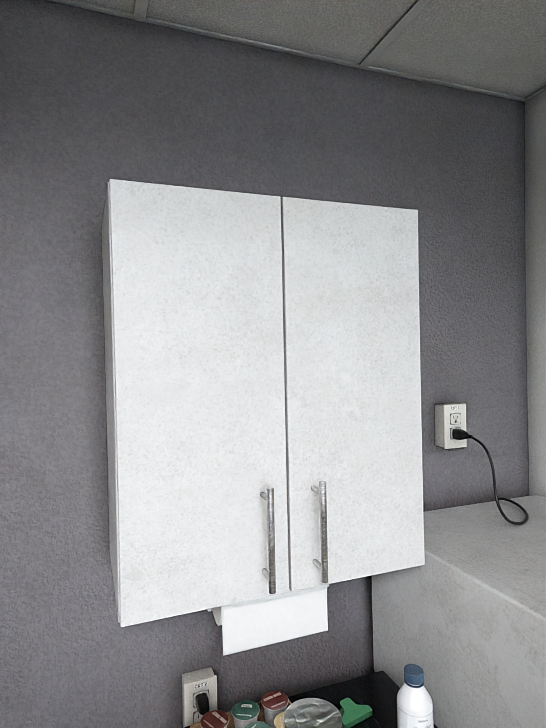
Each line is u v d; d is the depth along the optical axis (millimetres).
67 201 1019
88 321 1034
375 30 1124
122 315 749
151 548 766
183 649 1107
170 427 775
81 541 1031
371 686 1030
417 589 1046
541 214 1405
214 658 1132
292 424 848
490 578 891
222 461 805
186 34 1104
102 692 1047
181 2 1024
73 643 1027
